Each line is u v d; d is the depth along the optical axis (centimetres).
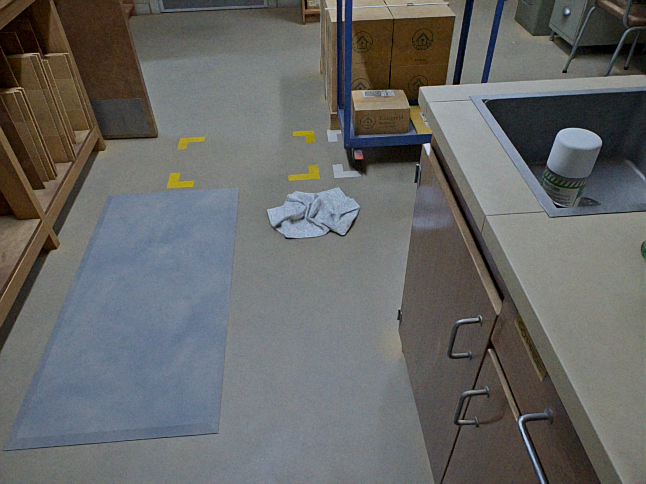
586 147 71.9
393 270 187.3
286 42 365.3
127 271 188.6
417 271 121.8
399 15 233.4
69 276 188.6
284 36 374.7
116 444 138.7
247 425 142.1
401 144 230.4
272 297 178.4
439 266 101.7
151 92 307.0
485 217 69.6
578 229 66.6
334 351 160.5
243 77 320.8
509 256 63.0
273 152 251.8
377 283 182.5
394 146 253.6
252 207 218.1
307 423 142.2
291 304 175.8
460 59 241.8
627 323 54.7
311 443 137.7
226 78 320.2
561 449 56.3
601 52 338.9
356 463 133.3
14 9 180.3
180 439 139.4
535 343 56.6
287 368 156.1
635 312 55.8
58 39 218.0
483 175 76.5
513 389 68.5
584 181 75.9
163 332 166.5
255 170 239.9
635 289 58.4
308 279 184.7
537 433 62.1
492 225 67.6
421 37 237.2
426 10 238.0
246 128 270.8
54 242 198.1
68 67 221.9
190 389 150.1
